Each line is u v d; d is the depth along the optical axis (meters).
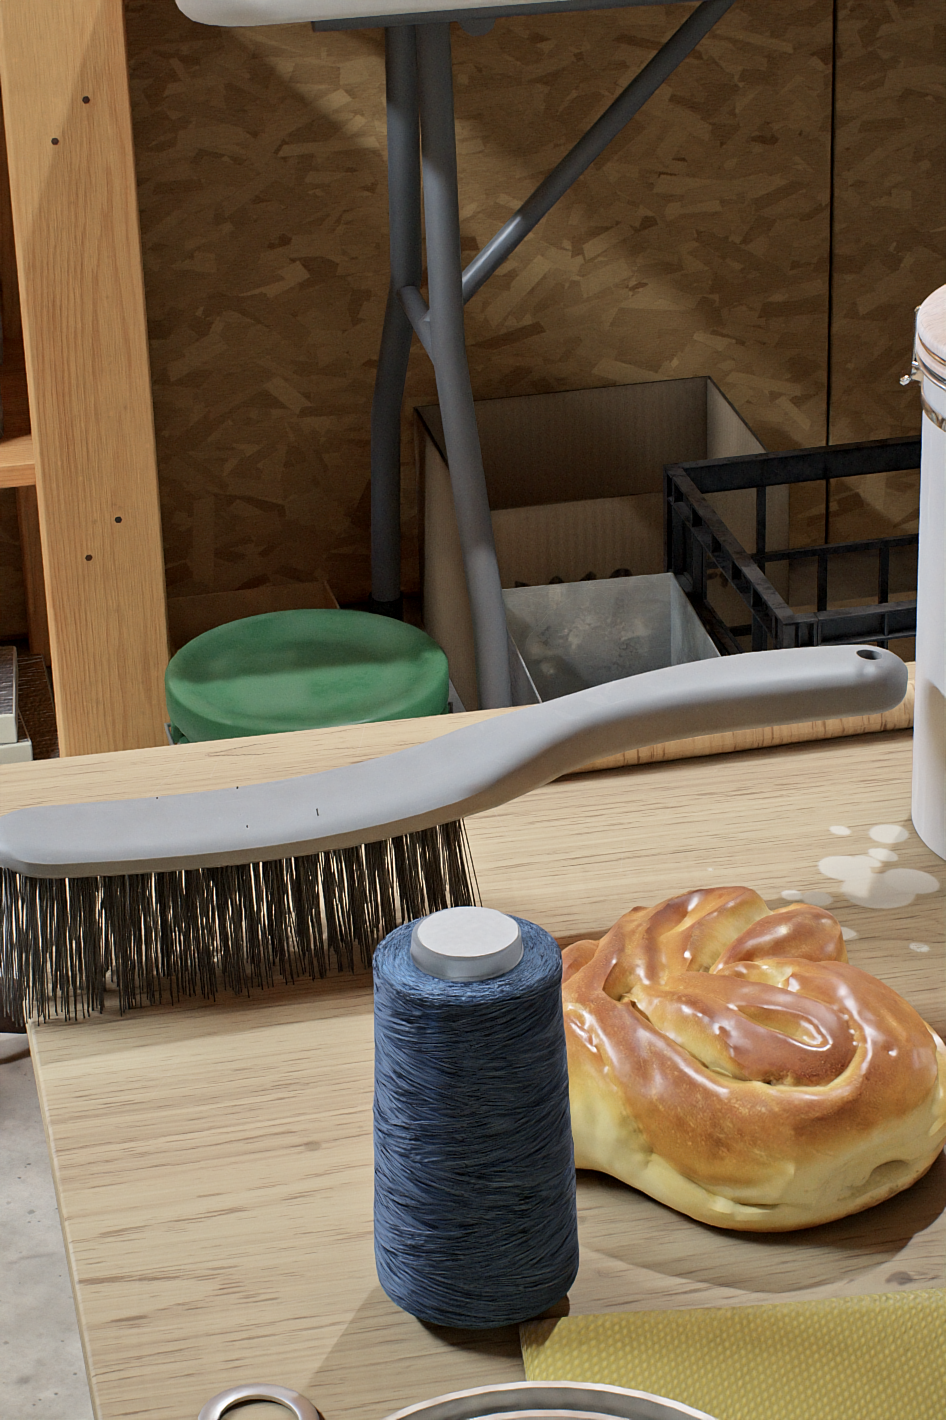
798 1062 1.031
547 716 1.179
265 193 2.990
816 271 3.117
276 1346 0.995
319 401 3.078
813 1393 0.959
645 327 3.108
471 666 2.926
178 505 3.094
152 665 2.745
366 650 2.676
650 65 2.672
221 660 2.668
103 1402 0.974
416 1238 0.979
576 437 3.096
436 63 2.561
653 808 1.273
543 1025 0.958
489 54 2.977
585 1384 0.771
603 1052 1.048
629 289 3.090
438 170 2.588
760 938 1.091
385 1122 0.973
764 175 3.069
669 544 2.849
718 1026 1.044
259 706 2.597
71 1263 1.035
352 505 3.126
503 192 3.030
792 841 1.248
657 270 3.087
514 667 2.701
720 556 2.721
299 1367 0.986
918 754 1.236
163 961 1.174
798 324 3.135
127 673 2.744
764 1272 1.019
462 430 2.623
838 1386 0.962
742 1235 1.036
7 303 2.935
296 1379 0.981
